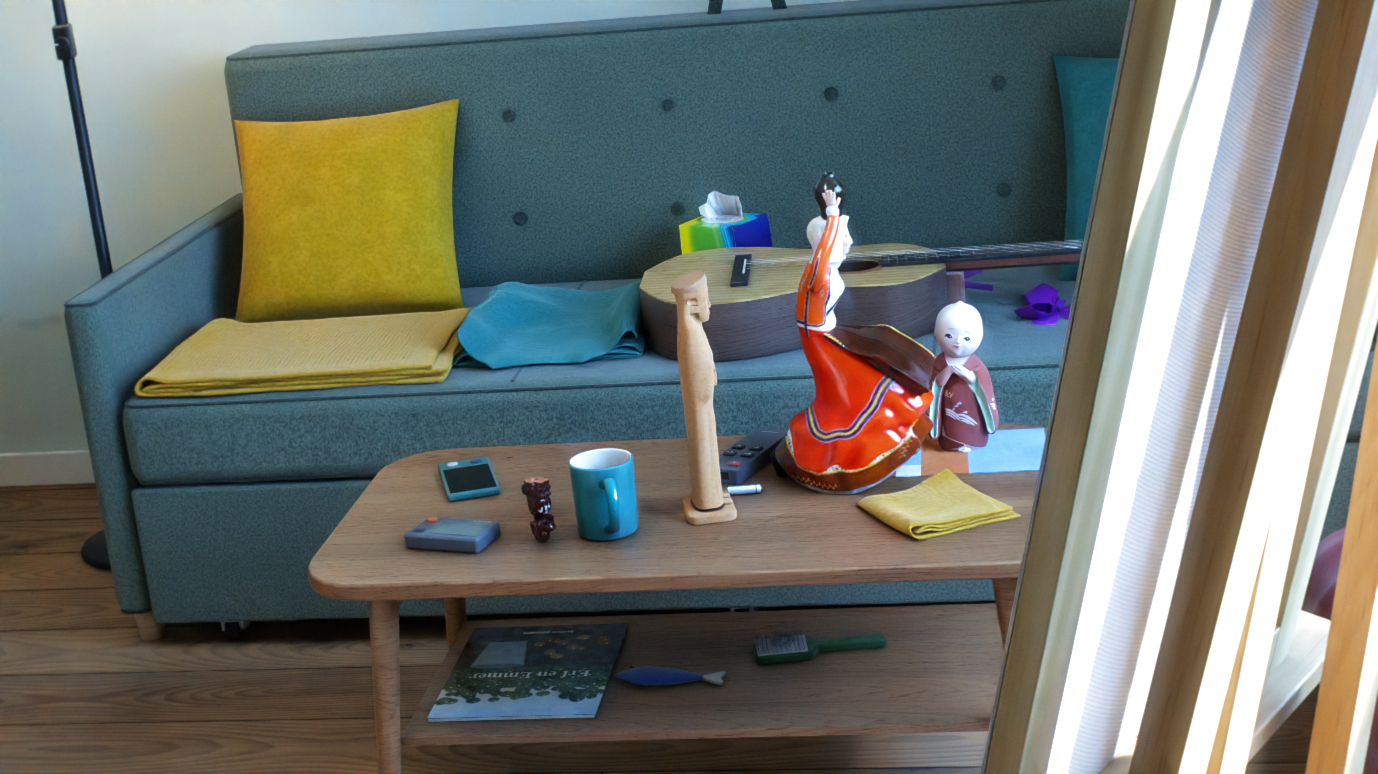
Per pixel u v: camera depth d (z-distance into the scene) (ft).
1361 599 3.711
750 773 9.237
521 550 8.300
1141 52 2.525
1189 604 2.924
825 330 8.555
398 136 11.982
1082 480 2.768
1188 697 2.944
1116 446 3.000
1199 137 2.857
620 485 8.248
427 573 8.154
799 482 8.682
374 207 11.814
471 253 12.484
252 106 12.393
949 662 8.755
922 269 10.597
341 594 8.132
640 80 12.013
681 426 10.308
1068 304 10.866
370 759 9.711
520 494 8.940
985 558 7.785
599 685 8.805
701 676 8.785
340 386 10.607
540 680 8.906
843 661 8.859
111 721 10.374
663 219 12.251
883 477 8.570
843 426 8.529
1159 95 2.535
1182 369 3.133
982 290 11.289
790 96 11.919
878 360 8.456
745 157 12.066
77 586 12.214
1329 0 2.700
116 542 11.014
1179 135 2.638
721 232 11.503
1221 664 2.985
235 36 12.981
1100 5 11.527
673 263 11.188
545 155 12.232
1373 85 2.771
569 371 10.514
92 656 11.186
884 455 8.532
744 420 10.251
